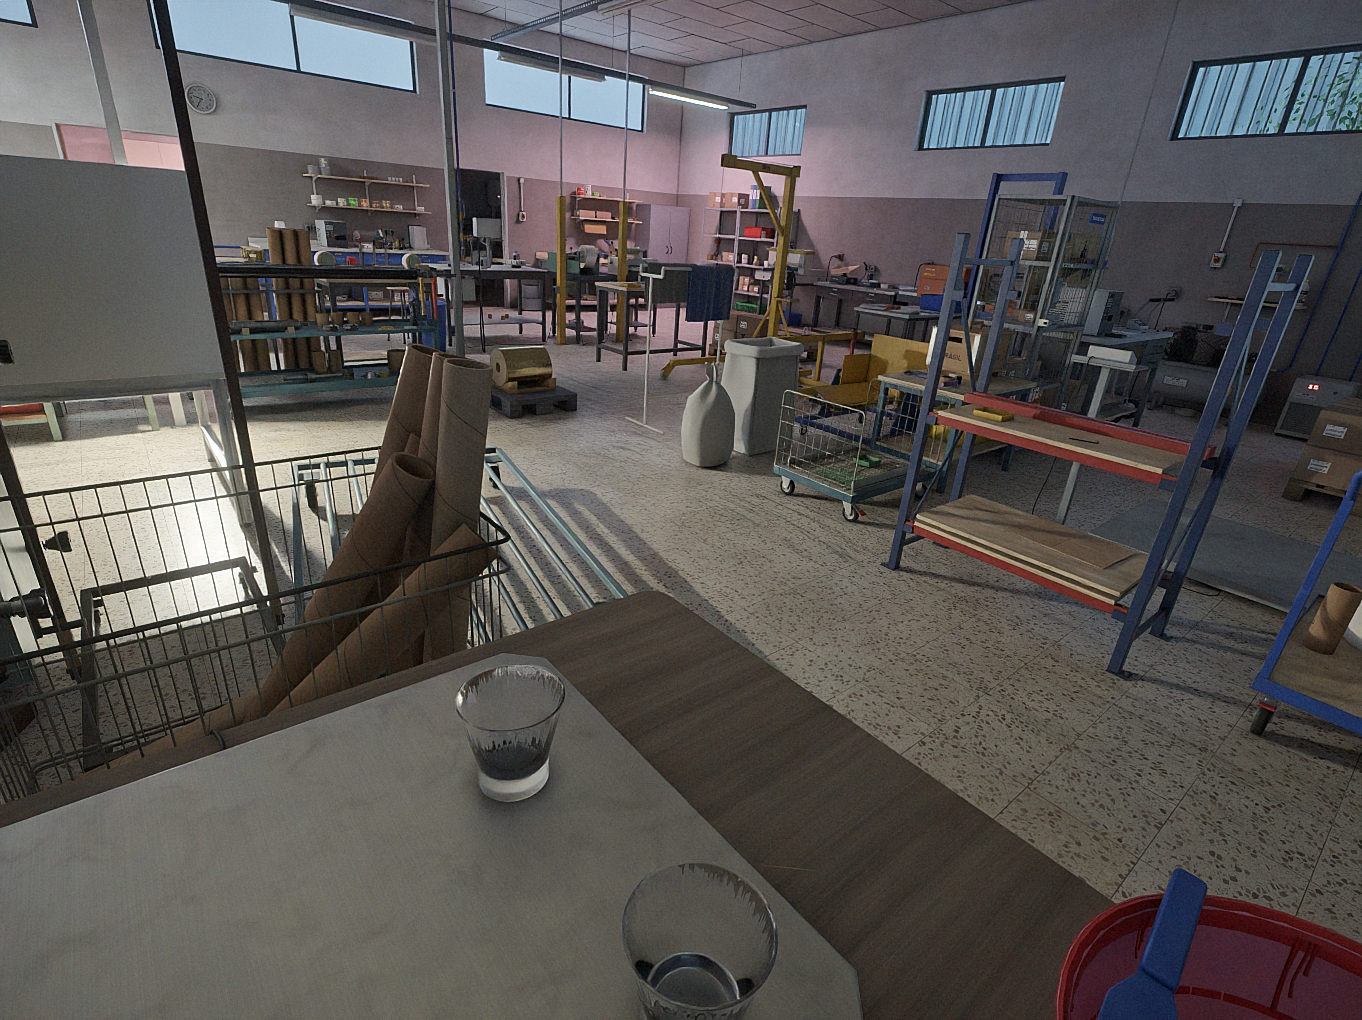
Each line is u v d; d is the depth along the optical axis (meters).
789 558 3.285
